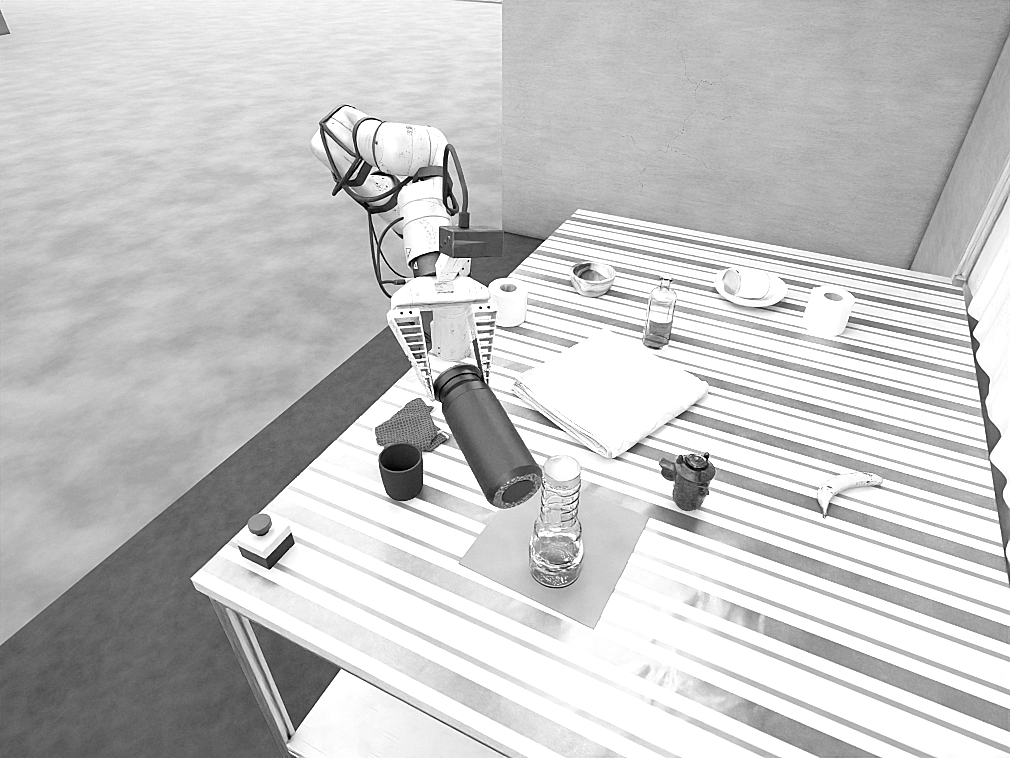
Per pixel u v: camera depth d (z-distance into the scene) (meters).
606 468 1.356
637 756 0.900
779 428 1.459
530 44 3.616
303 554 1.177
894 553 1.180
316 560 1.166
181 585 2.116
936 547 1.191
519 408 1.516
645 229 2.341
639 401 1.457
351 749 1.492
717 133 3.427
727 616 1.076
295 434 2.715
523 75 3.730
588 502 1.275
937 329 1.796
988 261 1.888
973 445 1.414
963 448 1.406
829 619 1.071
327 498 1.287
